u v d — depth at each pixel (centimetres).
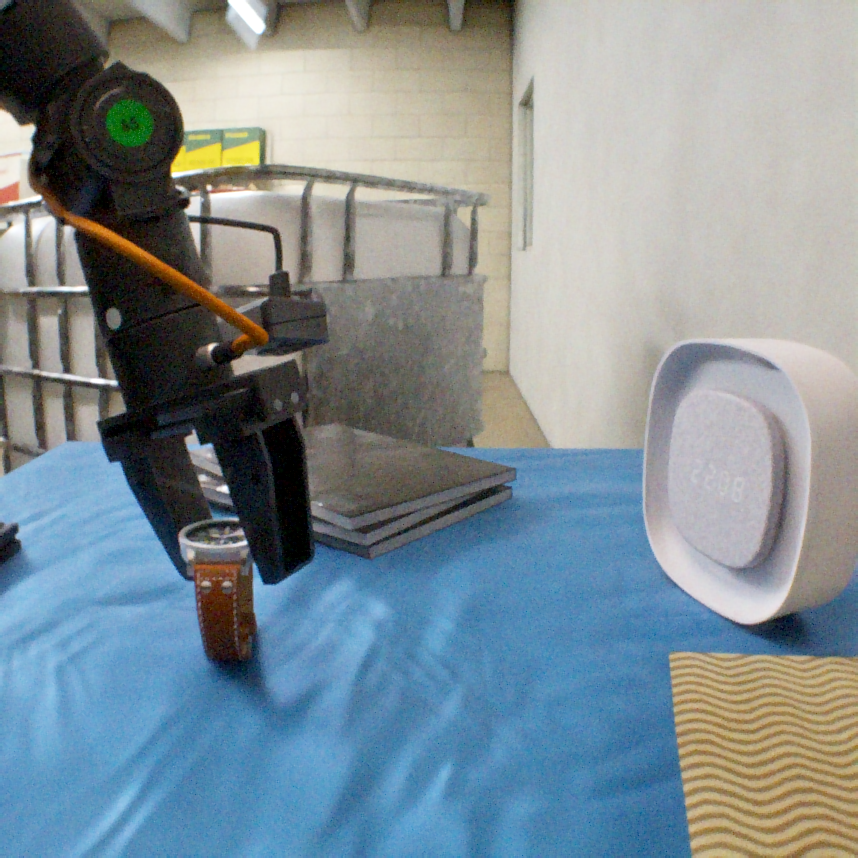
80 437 179.4
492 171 647.0
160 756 28.2
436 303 190.4
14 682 32.3
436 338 192.3
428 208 202.8
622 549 51.5
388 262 176.5
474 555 50.7
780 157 123.7
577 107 325.7
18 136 638.1
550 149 414.3
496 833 24.7
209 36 621.5
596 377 296.5
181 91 631.9
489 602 43.7
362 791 26.9
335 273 160.0
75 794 25.1
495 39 622.4
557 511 59.5
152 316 33.2
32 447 189.0
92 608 40.8
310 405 153.5
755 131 133.9
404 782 27.6
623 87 238.6
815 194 111.4
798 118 114.9
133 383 33.9
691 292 178.7
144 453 37.7
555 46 382.7
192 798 25.8
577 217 334.7
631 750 29.3
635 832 24.3
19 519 54.4
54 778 25.8
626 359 246.9
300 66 628.1
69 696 31.7
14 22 28.8
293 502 35.6
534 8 465.3
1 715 29.4
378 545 50.3
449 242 196.1
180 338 33.8
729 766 27.5
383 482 57.2
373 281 167.2
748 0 129.7
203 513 40.1
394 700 33.4
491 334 676.2
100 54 32.2
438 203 229.2
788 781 26.1
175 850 22.9
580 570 48.1
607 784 27.2
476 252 208.9
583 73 307.8
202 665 35.7
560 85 371.4
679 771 27.7
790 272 122.8
